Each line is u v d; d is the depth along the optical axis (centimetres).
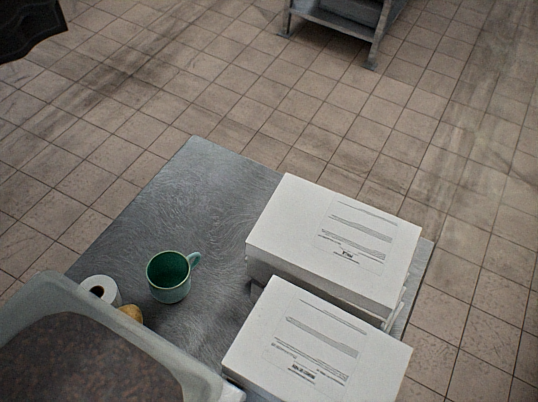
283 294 79.1
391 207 237.5
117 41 303.1
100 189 231.7
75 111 262.7
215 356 97.3
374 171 251.4
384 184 246.4
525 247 228.7
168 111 268.1
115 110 265.5
